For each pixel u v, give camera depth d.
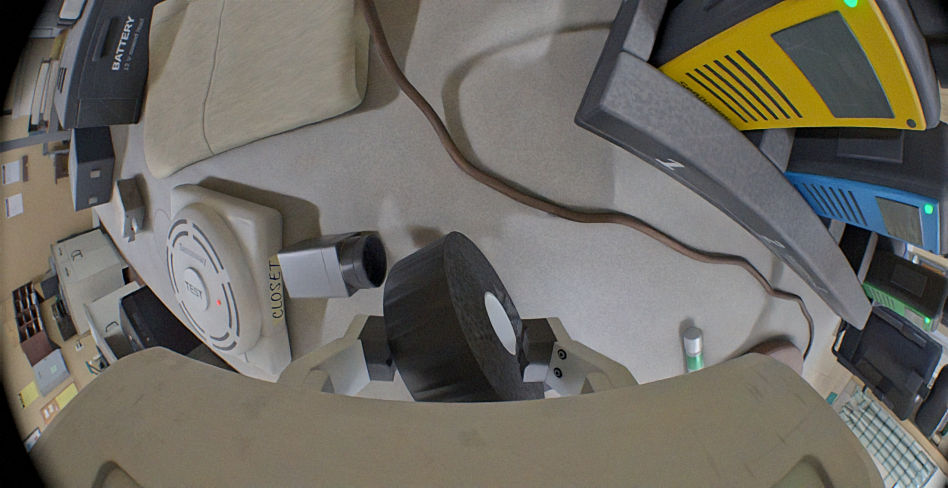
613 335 0.162
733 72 0.061
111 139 0.126
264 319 0.143
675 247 0.141
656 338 0.162
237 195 0.146
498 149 0.136
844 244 0.118
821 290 0.123
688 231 0.143
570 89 0.126
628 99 0.086
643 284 0.152
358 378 0.079
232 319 0.129
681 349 0.164
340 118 0.133
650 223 0.143
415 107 0.131
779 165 0.087
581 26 0.116
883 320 0.468
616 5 0.111
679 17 0.070
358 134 0.135
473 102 0.130
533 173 0.139
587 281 0.153
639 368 0.169
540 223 0.145
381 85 0.128
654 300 0.155
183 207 0.123
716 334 0.161
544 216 0.144
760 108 0.068
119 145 0.131
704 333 0.161
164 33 0.086
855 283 0.100
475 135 0.135
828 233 0.093
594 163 0.136
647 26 0.078
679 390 0.052
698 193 0.128
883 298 0.082
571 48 0.120
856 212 0.062
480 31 0.119
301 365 0.061
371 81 0.128
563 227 0.145
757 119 0.075
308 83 0.108
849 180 0.054
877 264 0.088
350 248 0.128
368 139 0.136
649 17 0.076
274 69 0.108
